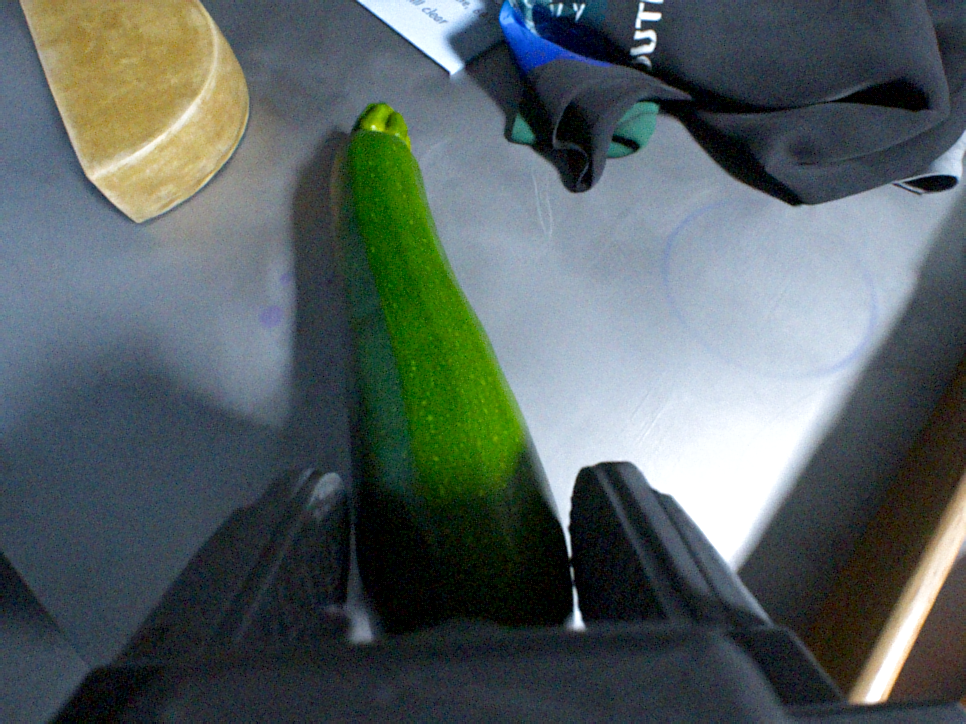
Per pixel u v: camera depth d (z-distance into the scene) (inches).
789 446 5.66
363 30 8.77
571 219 7.01
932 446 5.16
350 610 5.03
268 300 6.53
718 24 6.86
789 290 6.50
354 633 4.95
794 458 5.60
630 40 6.81
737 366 6.07
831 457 5.60
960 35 6.81
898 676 4.74
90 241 6.96
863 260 6.67
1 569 37.58
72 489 5.56
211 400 5.97
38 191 7.35
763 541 5.25
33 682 34.57
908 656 4.81
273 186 7.33
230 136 7.35
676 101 7.78
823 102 6.92
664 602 2.29
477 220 7.03
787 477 5.52
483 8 8.85
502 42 8.57
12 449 5.76
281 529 2.75
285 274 6.70
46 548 5.31
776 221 6.96
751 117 7.11
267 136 7.75
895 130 6.35
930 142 6.74
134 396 6.00
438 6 8.89
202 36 7.14
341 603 3.67
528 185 7.28
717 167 7.37
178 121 6.49
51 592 5.13
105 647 4.92
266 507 2.90
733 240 6.83
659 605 2.31
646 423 5.79
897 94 6.76
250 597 2.27
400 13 8.82
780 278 6.57
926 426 5.50
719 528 5.31
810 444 5.67
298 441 5.75
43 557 5.27
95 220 7.11
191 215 7.13
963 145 6.84
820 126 6.53
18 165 7.56
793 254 6.73
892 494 5.15
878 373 6.01
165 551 5.28
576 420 5.81
